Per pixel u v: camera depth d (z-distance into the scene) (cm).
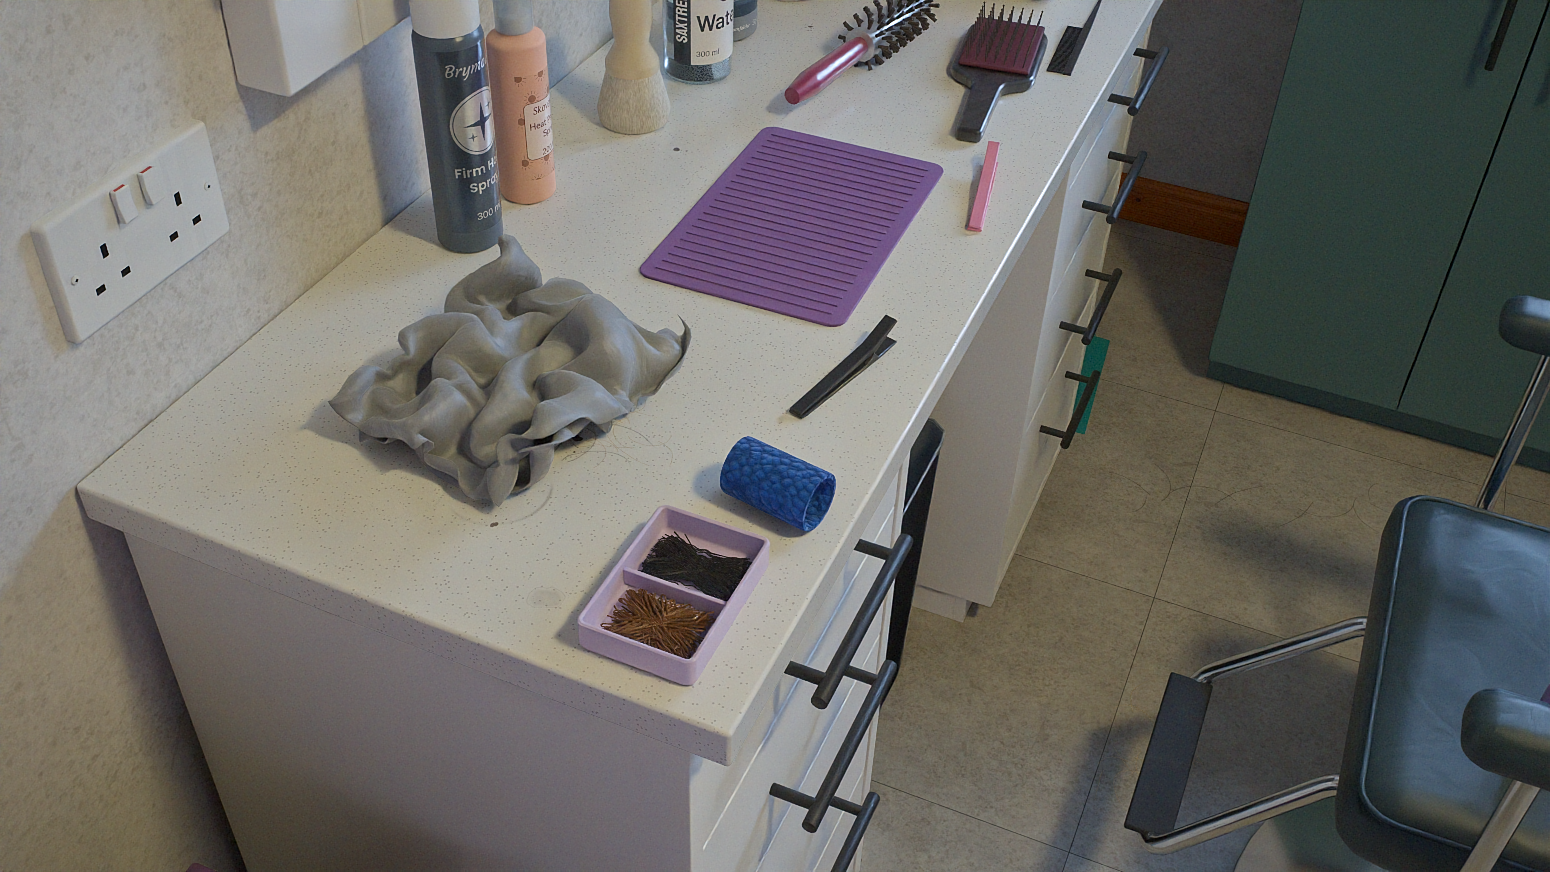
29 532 91.4
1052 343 180.2
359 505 93.0
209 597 96.9
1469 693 130.0
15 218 83.4
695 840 91.0
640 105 128.4
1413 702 130.0
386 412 96.7
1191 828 146.6
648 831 91.4
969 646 198.0
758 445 92.4
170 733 110.8
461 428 95.0
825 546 91.4
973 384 175.5
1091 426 234.0
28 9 80.0
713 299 111.1
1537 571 143.2
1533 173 197.1
